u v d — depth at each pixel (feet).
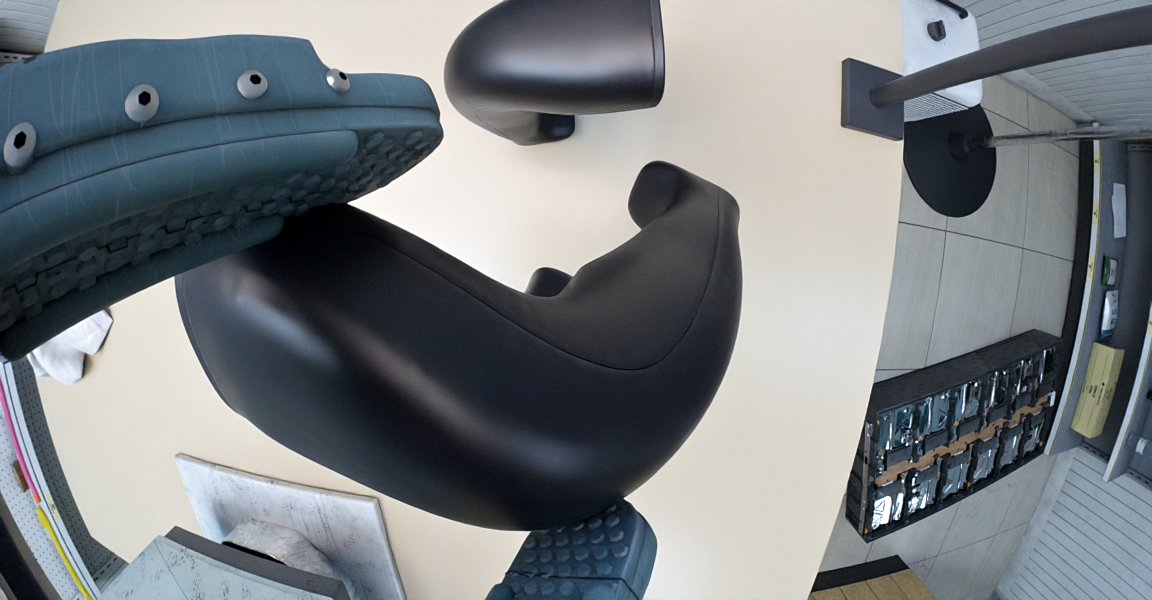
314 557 1.056
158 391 0.928
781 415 1.197
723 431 1.185
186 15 0.651
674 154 0.999
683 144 0.995
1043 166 3.832
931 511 4.082
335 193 0.194
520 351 0.220
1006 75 3.454
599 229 1.020
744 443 1.203
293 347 0.169
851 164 1.052
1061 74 2.850
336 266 0.178
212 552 0.823
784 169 1.037
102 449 0.911
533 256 1.016
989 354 4.039
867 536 4.001
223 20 0.703
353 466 0.218
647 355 0.282
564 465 0.216
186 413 0.964
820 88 0.995
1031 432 4.133
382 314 0.183
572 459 0.218
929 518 4.786
